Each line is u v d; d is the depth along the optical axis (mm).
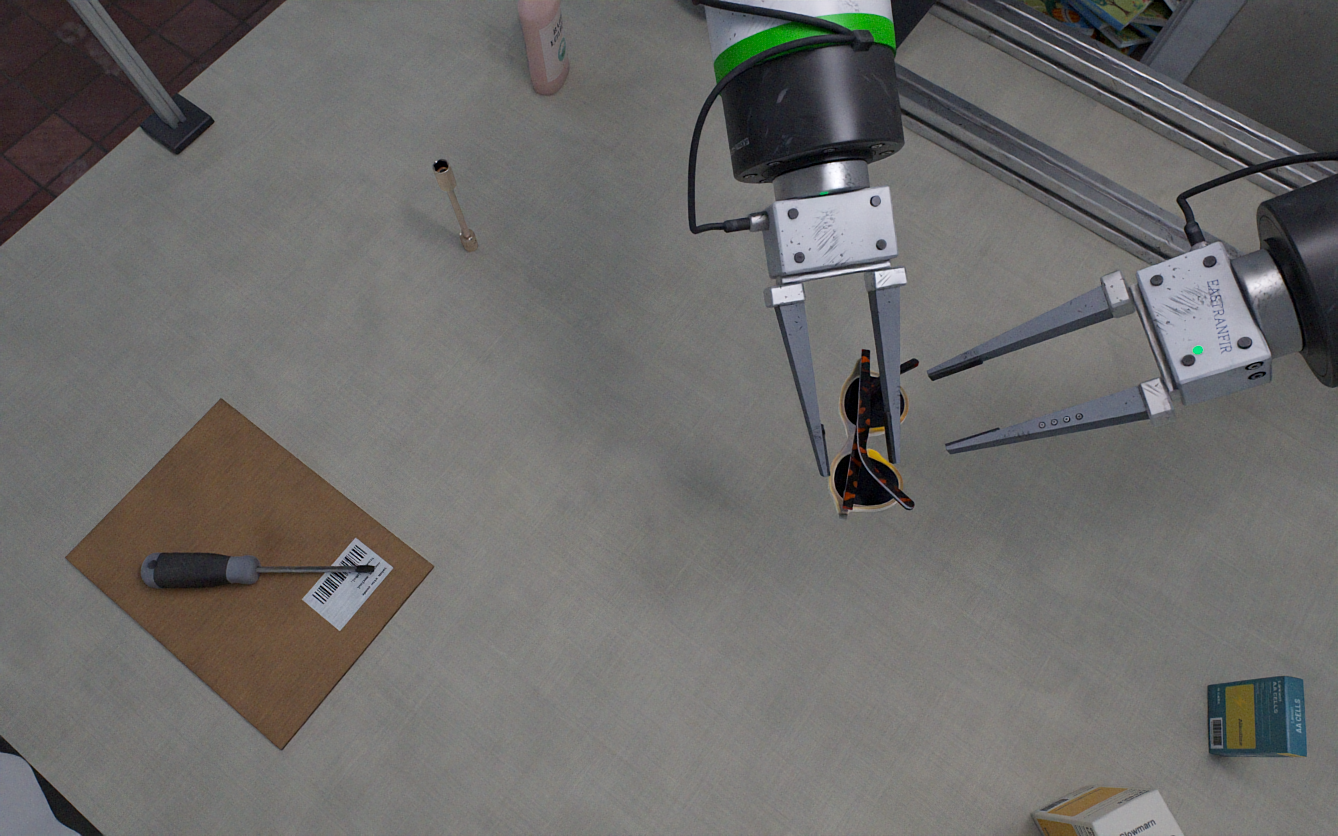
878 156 510
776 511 843
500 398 884
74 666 790
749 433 872
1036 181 947
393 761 763
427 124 1004
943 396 886
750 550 830
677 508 844
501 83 1026
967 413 880
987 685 787
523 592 815
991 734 772
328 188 973
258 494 844
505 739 770
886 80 463
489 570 822
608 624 805
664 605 812
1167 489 852
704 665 793
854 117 452
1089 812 668
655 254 944
